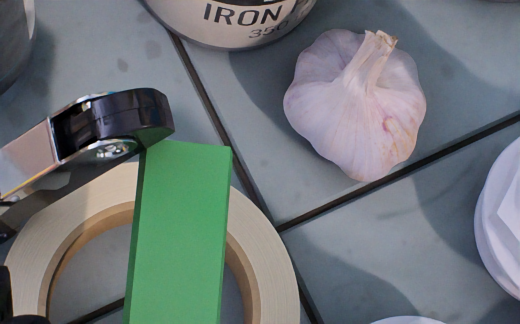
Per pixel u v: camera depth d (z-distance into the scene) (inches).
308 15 17.46
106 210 14.92
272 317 14.88
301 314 15.96
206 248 12.18
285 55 17.18
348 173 15.91
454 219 16.84
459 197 16.97
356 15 17.62
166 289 11.98
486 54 17.82
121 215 15.22
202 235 12.21
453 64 17.66
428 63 17.58
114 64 16.62
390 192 16.79
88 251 15.69
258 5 15.20
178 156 12.40
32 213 13.76
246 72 16.97
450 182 17.02
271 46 17.18
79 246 15.46
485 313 16.47
